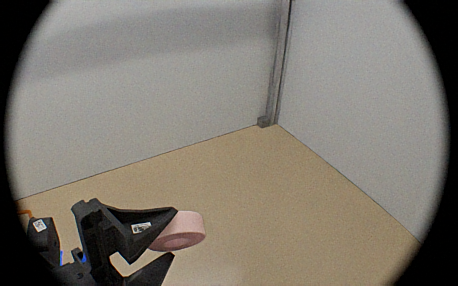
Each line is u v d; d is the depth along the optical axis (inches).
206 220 18.63
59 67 15.78
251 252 16.14
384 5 13.33
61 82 16.50
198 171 23.77
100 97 19.01
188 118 25.32
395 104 15.34
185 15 18.57
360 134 19.34
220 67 23.48
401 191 16.59
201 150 26.90
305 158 25.30
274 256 15.80
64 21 14.08
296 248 16.25
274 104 29.05
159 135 24.71
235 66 24.34
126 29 16.88
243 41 22.97
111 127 21.23
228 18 20.64
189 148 27.28
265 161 24.99
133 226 6.68
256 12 21.64
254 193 21.07
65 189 21.38
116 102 20.07
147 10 16.82
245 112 29.37
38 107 16.47
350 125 20.14
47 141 18.49
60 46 14.95
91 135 20.59
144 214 7.28
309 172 23.33
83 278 5.02
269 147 27.19
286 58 25.35
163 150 26.24
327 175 22.86
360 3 15.11
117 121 21.21
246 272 14.85
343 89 19.67
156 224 6.72
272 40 24.68
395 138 16.11
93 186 21.89
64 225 17.66
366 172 19.78
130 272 14.68
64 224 17.75
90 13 14.80
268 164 24.55
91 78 17.67
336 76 19.95
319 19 19.46
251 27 22.42
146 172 23.74
